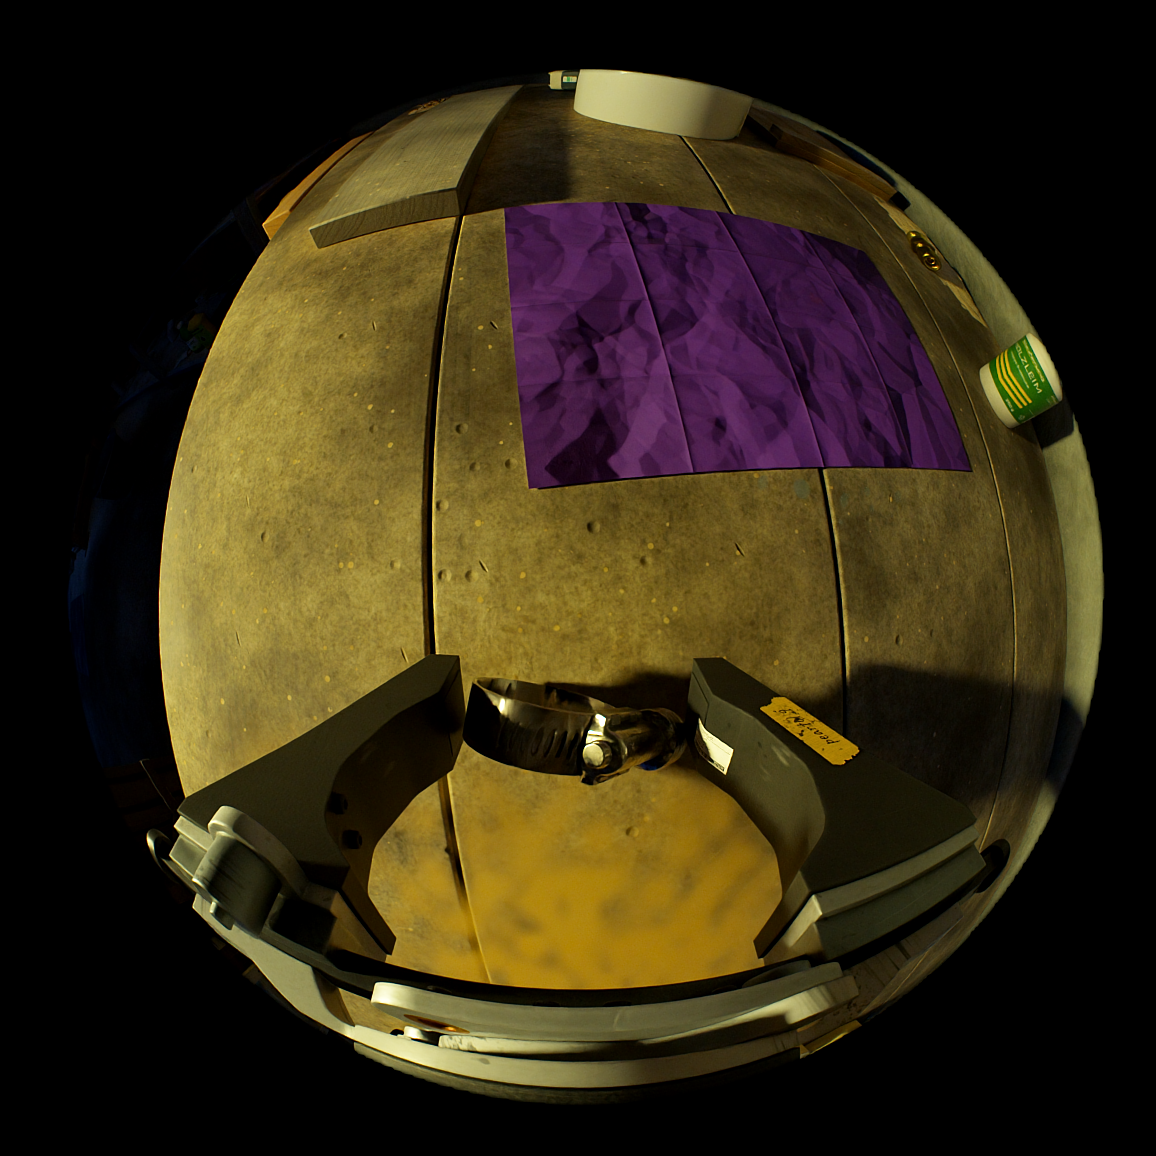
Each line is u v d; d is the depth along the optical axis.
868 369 0.163
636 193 0.168
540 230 0.159
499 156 0.169
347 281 0.151
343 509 0.141
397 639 0.138
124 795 0.120
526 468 0.145
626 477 0.147
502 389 0.149
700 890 0.134
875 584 0.152
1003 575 0.160
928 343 0.174
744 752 0.092
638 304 0.156
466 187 0.150
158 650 0.910
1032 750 0.153
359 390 0.146
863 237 0.184
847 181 0.205
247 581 0.135
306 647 0.135
